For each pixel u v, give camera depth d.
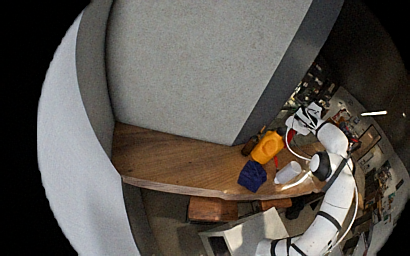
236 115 0.752
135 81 0.542
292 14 0.344
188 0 0.306
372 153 3.891
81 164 0.165
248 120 0.796
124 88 0.557
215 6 0.339
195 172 0.705
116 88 0.546
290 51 0.489
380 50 0.347
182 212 1.265
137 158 0.617
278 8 0.333
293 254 0.262
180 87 0.602
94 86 0.341
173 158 0.713
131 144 0.655
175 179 0.631
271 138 0.807
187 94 0.635
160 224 1.071
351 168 0.331
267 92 0.663
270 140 0.850
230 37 0.442
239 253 0.469
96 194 0.201
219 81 0.593
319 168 0.368
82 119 0.191
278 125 3.076
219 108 0.711
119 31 0.327
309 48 0.514
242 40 0.452
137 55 0.446
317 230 0.278
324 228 0.264
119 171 0.520
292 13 0.340
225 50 0.484
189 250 0.978
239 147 0.975
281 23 0.384
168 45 0.442
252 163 0.884
